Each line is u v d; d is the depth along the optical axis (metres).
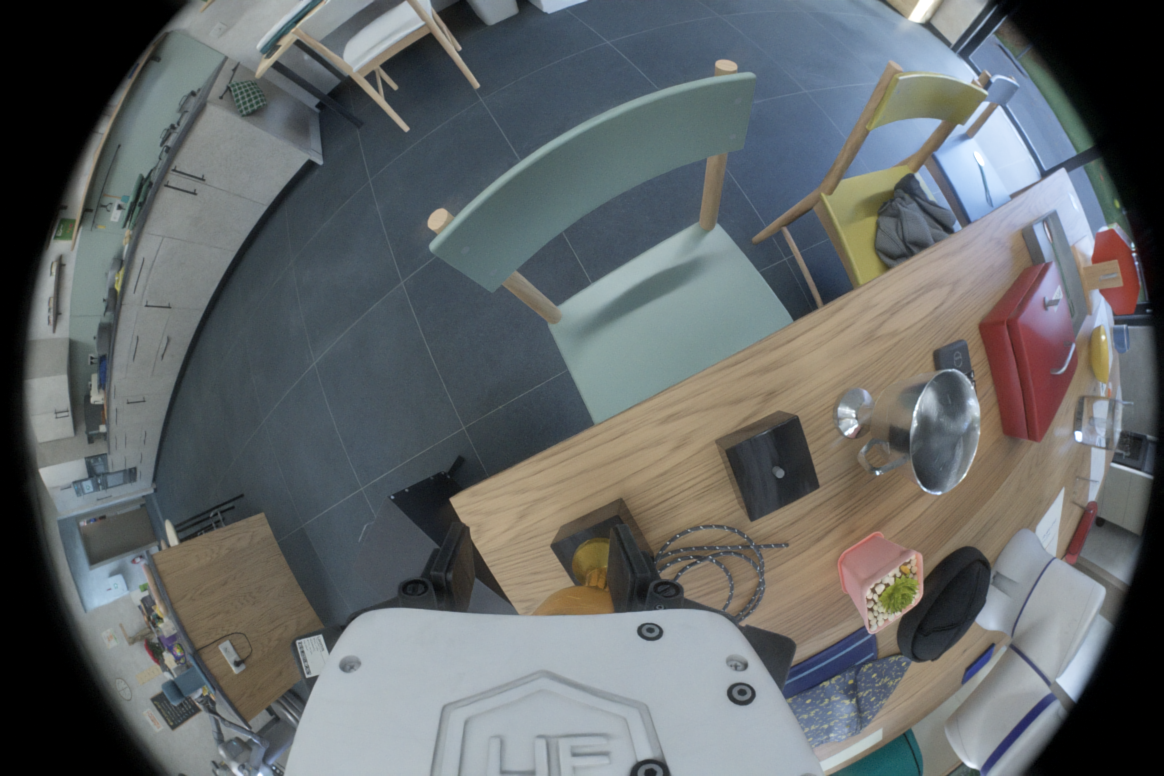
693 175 1.007
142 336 0.925
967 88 0.156
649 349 0.632
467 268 0.356
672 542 0.350
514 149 1.086
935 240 0.462
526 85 1.055
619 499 0.353
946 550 0.297
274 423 1.371
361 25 0.821
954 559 0.278
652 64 0.975
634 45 0.972
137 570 1.701
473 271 0.367
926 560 0.305
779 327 0.593
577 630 0.070
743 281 0.596
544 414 1.141
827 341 0.315
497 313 1.139
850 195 0.538
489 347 1.152
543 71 1.039
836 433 0.320
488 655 0.060
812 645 0.337
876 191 0.523
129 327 0.763
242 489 1.494
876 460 0.313
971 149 0.415
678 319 0.621
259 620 1.073
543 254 1.102
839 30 0.766
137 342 0.879
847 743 0.333
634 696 0.052
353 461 1.285
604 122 0.271
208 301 1.341
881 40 0.707
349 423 1.273
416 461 1.230
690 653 0.063
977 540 0.284
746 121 0.310
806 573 0.334
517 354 1.139
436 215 0.294
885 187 0.517
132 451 1.363
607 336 0.642
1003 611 0.211
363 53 0.682
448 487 0.998
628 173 0.363
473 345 1.160
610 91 1.013
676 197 1.023
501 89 1.071
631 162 0.345
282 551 1.458
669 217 1.033
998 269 0.249
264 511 1.458
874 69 0.777
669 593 0.106
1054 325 0.164
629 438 0.353
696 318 0.616
